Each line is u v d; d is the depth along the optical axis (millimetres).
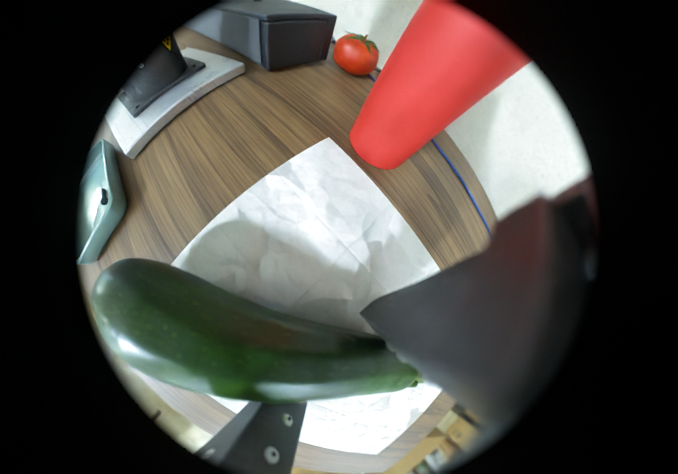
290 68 106
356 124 94
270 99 95
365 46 90
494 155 163
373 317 57
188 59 58
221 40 73
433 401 103
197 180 74
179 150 70
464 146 196
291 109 99
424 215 121
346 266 95
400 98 55
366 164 111
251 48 73
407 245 111
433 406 103
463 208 145
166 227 64
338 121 110
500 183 182
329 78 117
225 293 53
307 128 101
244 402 60
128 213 53
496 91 97
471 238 143
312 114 104
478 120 147
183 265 66
